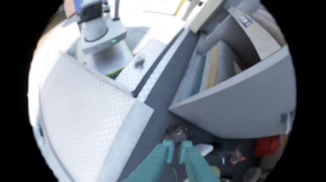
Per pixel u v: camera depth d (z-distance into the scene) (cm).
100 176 22.5
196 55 53.0
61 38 71.1
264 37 6.0
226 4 33.1
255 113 14.1
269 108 9.8
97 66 64.2
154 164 10.0
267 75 6.7
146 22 134.5
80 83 41.3
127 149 31.7
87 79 42.5
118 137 32.0
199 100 22.9
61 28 70.3
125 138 32.8
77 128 30.7
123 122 34.4
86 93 38.8
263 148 48.9
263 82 8.0
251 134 23.4
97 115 34.7
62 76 44.2
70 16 77.6
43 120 24.9
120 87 36.2
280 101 6.3
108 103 37.3
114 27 51.7
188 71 44.3
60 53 62.6
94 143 29.2
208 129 41.2
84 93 38.8
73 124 31.1
